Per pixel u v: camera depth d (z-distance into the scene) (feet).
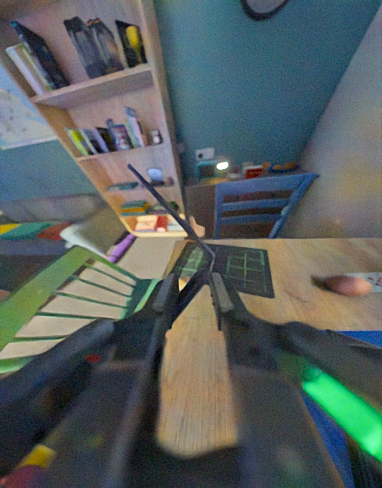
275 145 3.297
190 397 0.684
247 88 2.580
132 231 5.753
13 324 0.935
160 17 2.071
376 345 0.722
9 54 2.101
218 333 0.892
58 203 4.693
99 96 2.688
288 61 2.285
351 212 2.233
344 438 0.539
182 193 4.224
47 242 4.183
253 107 2.787
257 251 1.445
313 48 2.161
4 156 4.245
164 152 3.611
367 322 0.839
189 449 0.569
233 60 2.331
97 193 4.873
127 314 1.936
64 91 2.319
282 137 3.153
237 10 1.968
